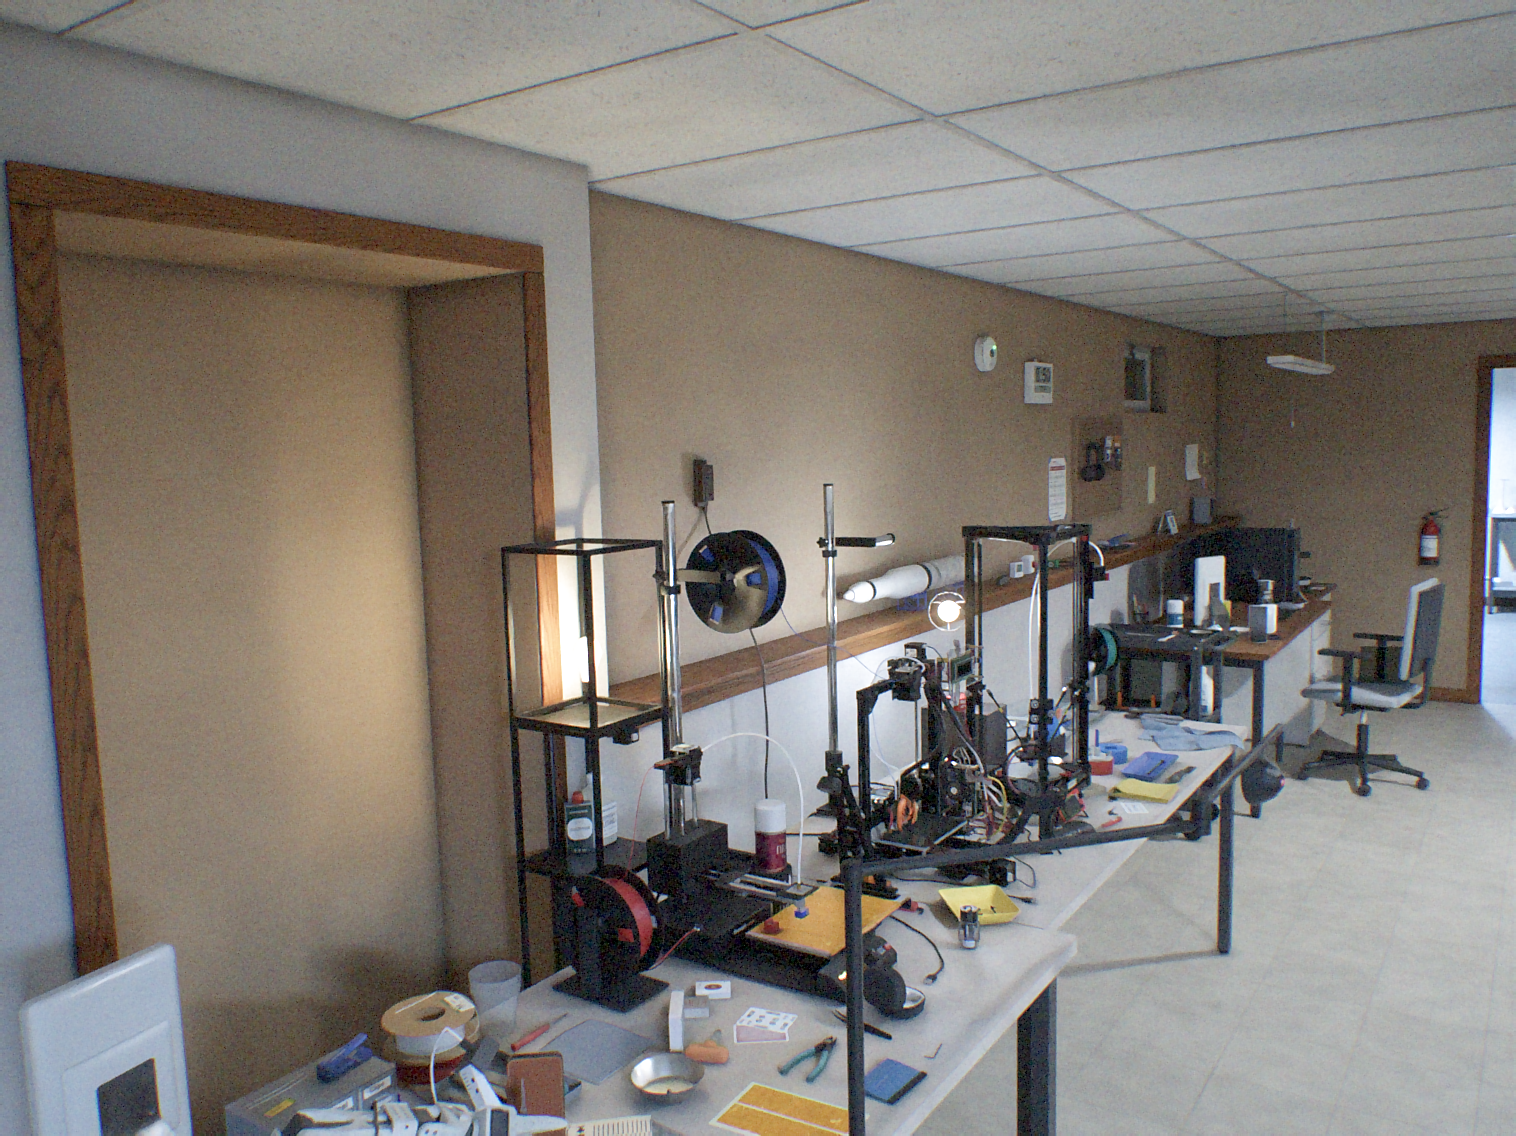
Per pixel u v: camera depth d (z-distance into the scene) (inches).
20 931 64.58
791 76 76.68
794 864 106.23
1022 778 107.10
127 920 83.48
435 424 101.48
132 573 82.98
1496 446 424.44
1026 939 89.01
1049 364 203.28
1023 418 198.23
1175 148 98.93
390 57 70.49
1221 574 212.58
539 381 95.63
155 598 84.43
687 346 121.91
